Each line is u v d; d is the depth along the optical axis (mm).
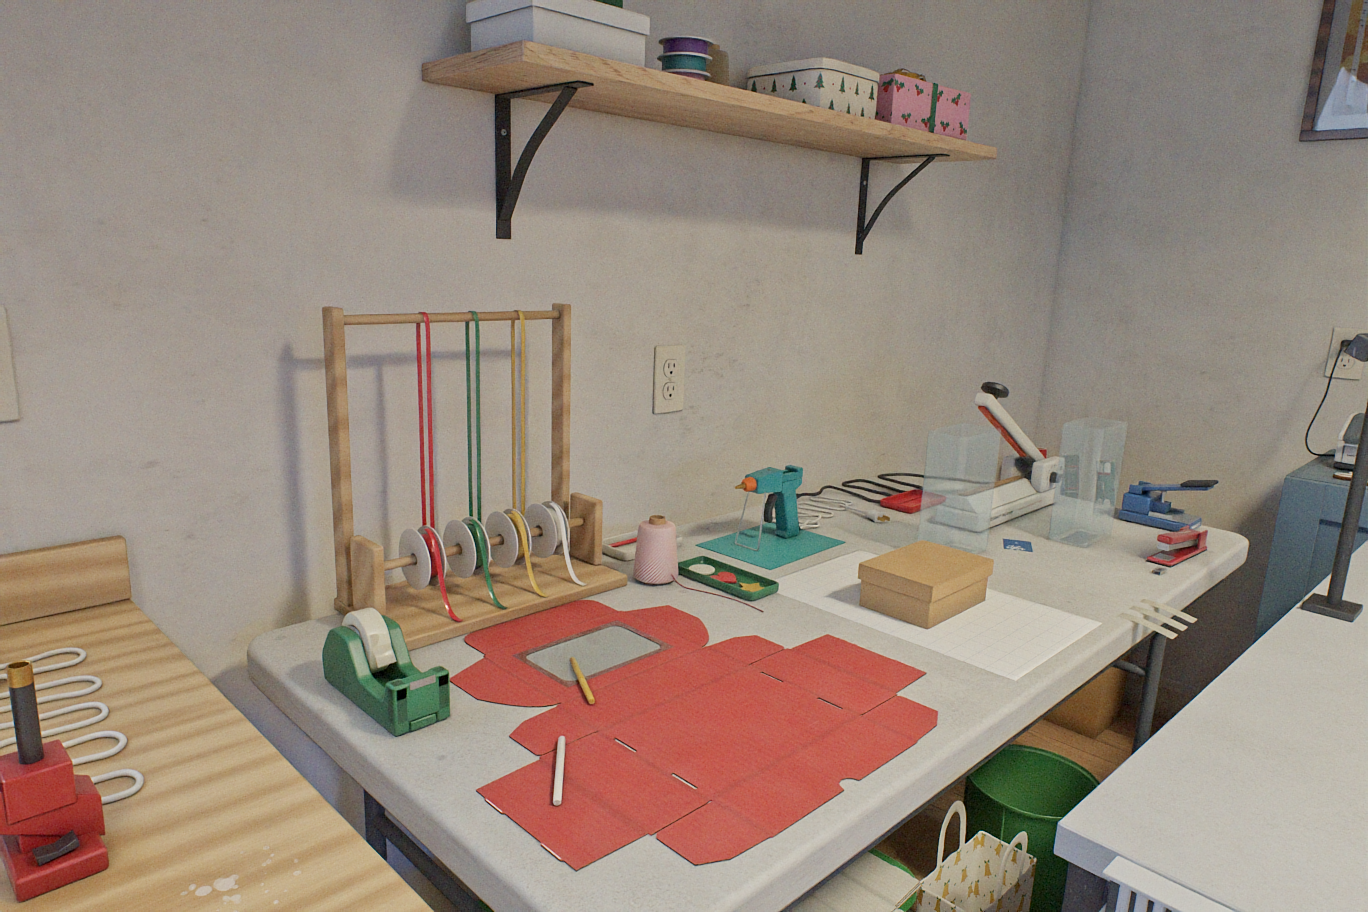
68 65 882
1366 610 1267
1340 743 903
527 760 812
